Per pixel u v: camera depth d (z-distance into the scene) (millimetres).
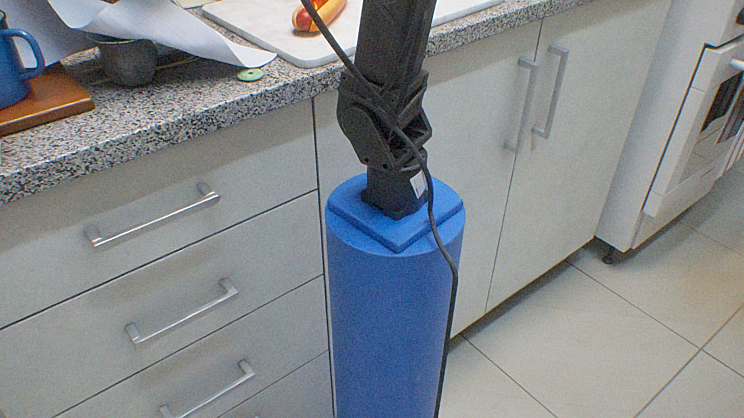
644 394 1331
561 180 1262
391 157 519
